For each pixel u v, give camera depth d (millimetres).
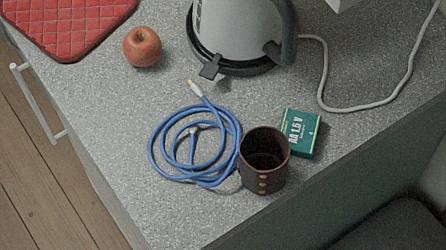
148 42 1143
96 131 1137
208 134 1133
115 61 1193
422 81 1172
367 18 1227
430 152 1491
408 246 1550
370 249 1549
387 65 1186
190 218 1073
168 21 1227
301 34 1205
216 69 1137
